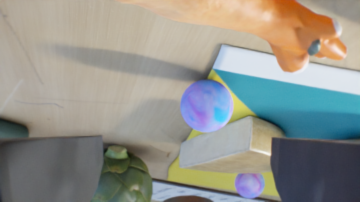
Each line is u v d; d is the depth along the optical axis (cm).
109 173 55.2
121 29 29.7
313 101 36.8
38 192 12.1
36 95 44.6
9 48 34.7
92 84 39.8
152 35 30.0
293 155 15.0
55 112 49.1
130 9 27.2
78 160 14.8
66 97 43.9
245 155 42.4
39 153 12.1
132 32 29.9
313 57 29.9
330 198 12.4
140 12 27.4
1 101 48.0
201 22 17.6
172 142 54.4
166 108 43.2
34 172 11.8
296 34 19.2
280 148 16.1
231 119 43.4
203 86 33.6
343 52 20.6
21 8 28.6
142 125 49.4
